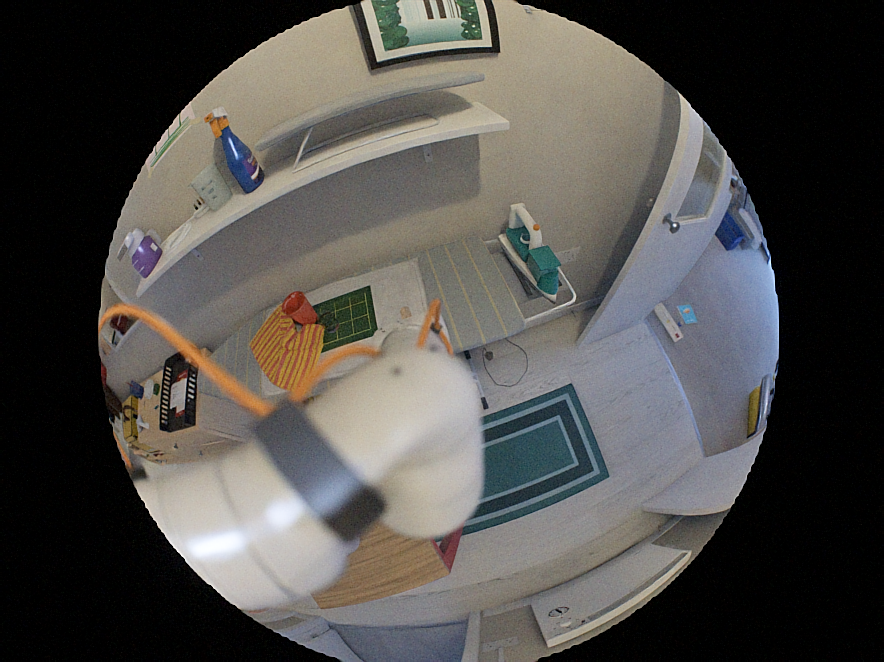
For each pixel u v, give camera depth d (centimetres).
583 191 80.8
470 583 102.1
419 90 35.7
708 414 115.8
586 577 88.1
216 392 72.1
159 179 33.3
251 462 7.6
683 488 86.6
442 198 73.2
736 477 45.3
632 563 67.8
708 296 152.1
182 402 80.2
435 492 10.9
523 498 120.0
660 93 40.1
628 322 142.4
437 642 81.9
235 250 64.4
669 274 102.0
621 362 144.3
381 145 41.8
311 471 7.6
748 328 130.4
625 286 99.0
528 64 40.9
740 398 110.6
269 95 34.3
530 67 41.7
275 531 6.1
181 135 28.1
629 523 101.4
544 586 94.6
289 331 72.9
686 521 77.8
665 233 72.2
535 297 74.2
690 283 160.1
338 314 77.9
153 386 87.7
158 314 67.7
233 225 57.8
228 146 33.9
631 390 135.6
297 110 40.4
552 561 101.3
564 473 122.3
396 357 12.8
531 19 26.8
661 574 42.0
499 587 98.7
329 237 73.5
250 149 43.3
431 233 83.7
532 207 83.6
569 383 144.4
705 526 54.1
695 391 125.2
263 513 6.3
